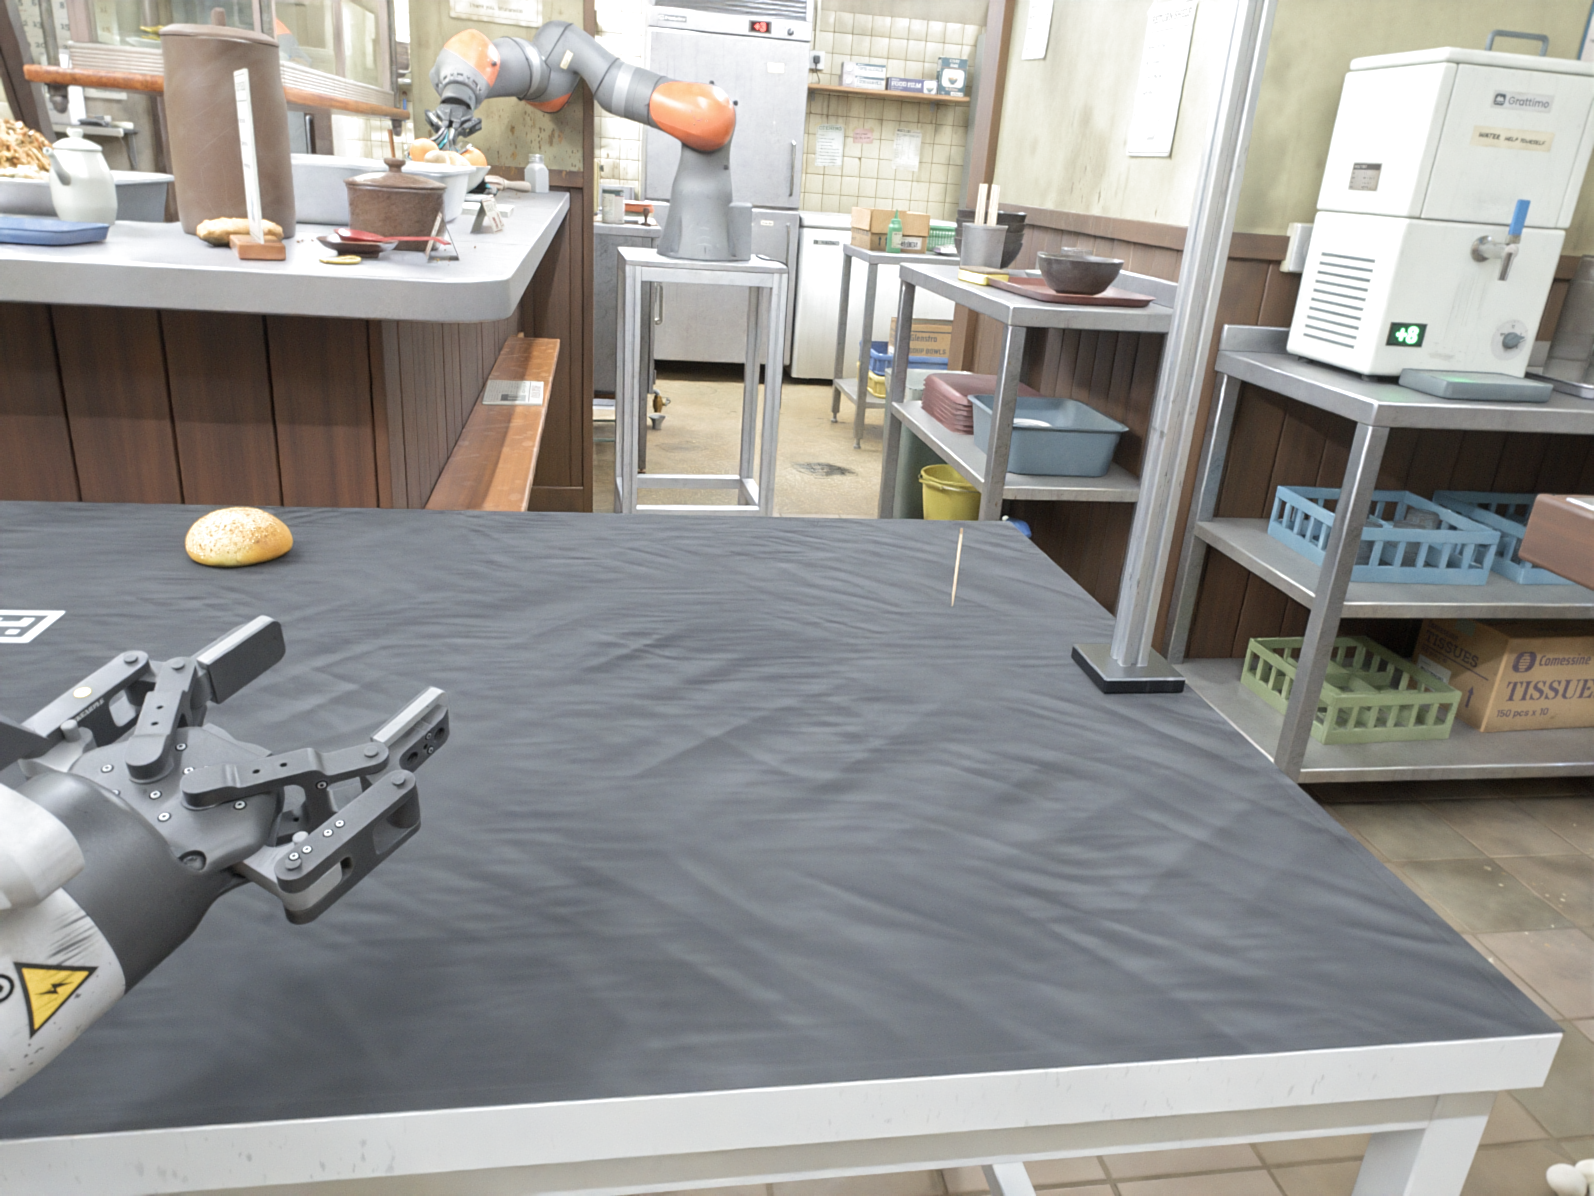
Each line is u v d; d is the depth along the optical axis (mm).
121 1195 395
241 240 1072
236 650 470
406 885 522
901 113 6148
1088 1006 478
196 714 460
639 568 943
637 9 5758
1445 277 1895
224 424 1177
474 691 711
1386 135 1891
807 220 5648
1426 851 2059
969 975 491
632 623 832
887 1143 458
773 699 731
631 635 811
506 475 1610
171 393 1159
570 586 893
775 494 3970
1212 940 527
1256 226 2153
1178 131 2324
